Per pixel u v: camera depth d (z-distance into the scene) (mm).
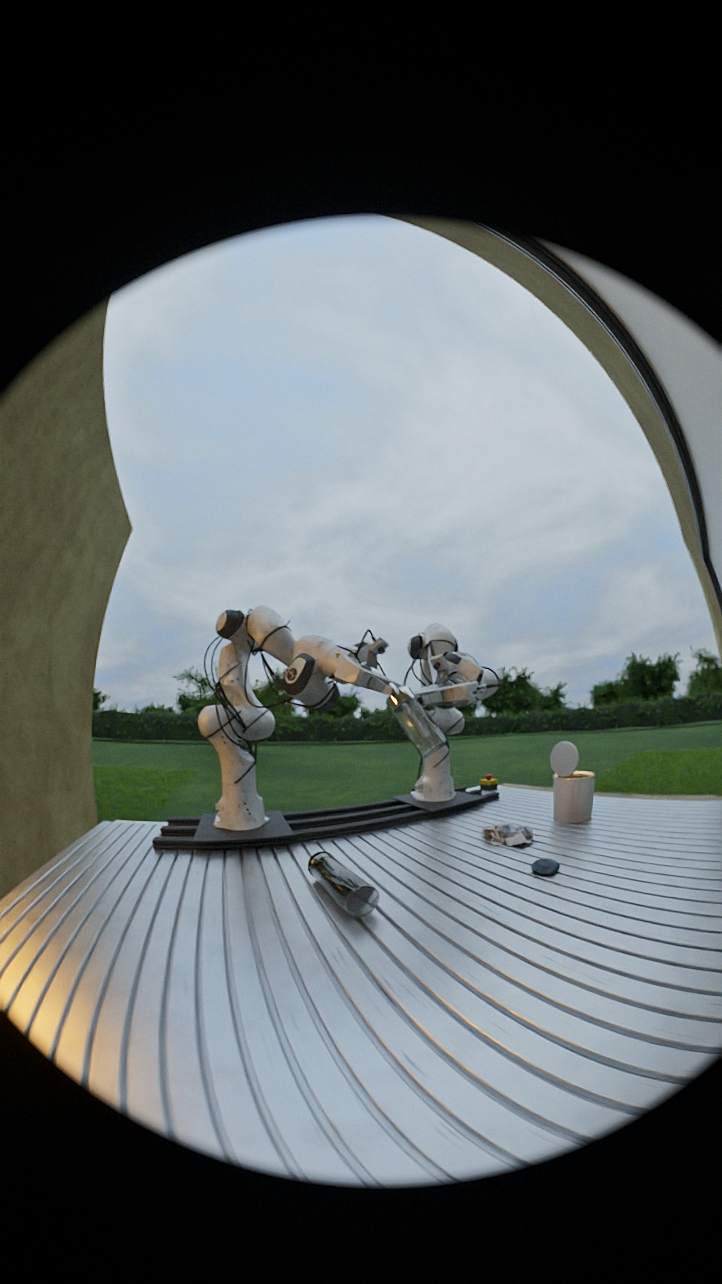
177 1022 116
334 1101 67
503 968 248
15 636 563
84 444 530
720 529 275
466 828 866
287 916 395
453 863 612
